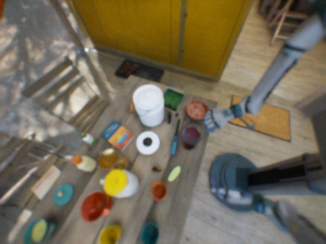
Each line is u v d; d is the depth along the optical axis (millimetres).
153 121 836
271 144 1583
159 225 654
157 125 908
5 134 842
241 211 1252
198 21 1482
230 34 1462
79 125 1261
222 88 2002
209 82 2050
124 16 1795
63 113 1878
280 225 407
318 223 1229
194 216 1281
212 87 2016
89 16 2017
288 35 2554
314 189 684
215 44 1610
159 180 748
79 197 726
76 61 2388
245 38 2551
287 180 832
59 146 1598
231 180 1289
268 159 1505
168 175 758
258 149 1561
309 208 1283
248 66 2200
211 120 593
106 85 2098
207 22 1456
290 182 812
